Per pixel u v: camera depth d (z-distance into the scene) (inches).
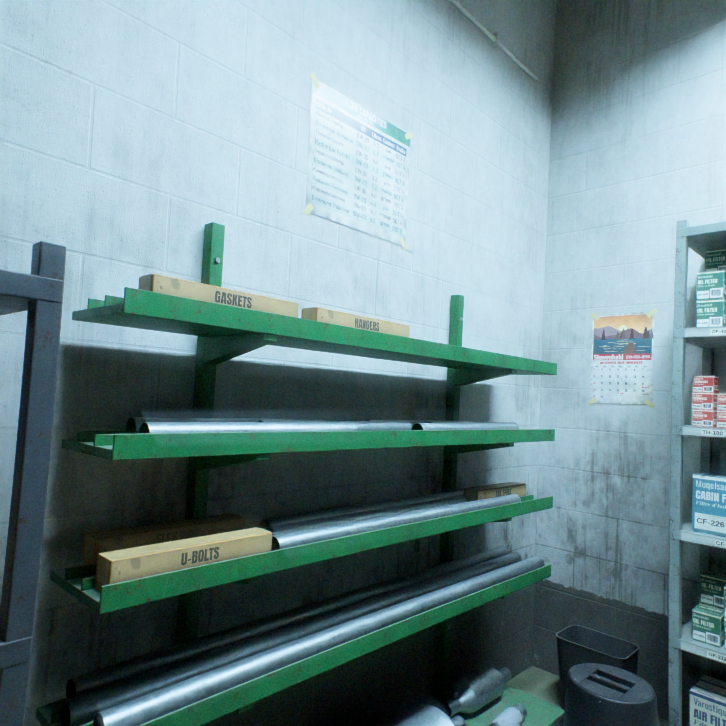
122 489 55.07
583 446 110.66
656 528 101.00
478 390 100.66
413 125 87.22
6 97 48.27
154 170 57.37
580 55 117.21
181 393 59.44
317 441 57.04
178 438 46.18
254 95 66.09
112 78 54.48
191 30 60.41
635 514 103.47
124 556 44.13
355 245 78.12
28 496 31.60
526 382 113.31
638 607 102.17
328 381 74.50
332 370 75.02
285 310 54.82
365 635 62.24
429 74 90.05
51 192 50.61
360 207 78.66
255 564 51.67
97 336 53.35
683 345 84.22
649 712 71.93
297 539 56.56
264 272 67.06
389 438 65.00
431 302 90.66
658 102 106.16
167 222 58.33
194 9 60.68
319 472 73.39
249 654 56.26
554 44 121.09
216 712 48.90
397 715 77.33
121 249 54.96
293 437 54.80
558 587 112.14
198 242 60.85
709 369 95.81
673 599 82.69
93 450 44.85
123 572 43.66
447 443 73.23
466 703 86.11
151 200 57.13
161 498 57.91
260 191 66.66
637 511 103.28
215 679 50.08
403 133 85.34
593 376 110.17
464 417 97.49
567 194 116.70
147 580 44.41
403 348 66.79
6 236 48.15
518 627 110.76
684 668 96.87
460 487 96.62
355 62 78.08
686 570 97.50
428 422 79.58
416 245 87.85
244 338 54.60
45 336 32.17
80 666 52.53
